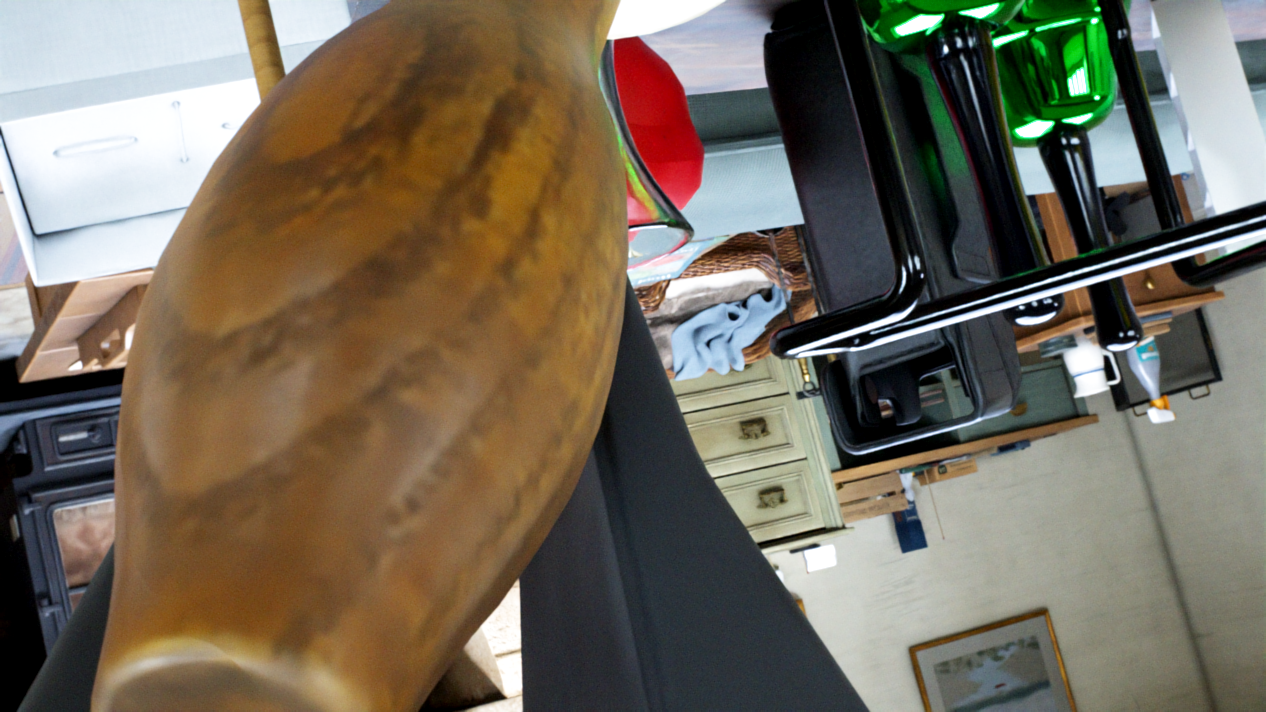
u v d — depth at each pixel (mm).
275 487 77
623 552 109
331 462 79
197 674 73
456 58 100
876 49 561
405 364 82
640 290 4424
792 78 575
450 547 81
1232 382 6325
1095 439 6718
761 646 106
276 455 78
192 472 79
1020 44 635
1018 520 6471
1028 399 6080
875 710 6019
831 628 6023
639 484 111
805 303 4933
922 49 492
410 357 82
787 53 576
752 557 109
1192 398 6395
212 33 426
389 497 79
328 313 83
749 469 5231
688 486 112
